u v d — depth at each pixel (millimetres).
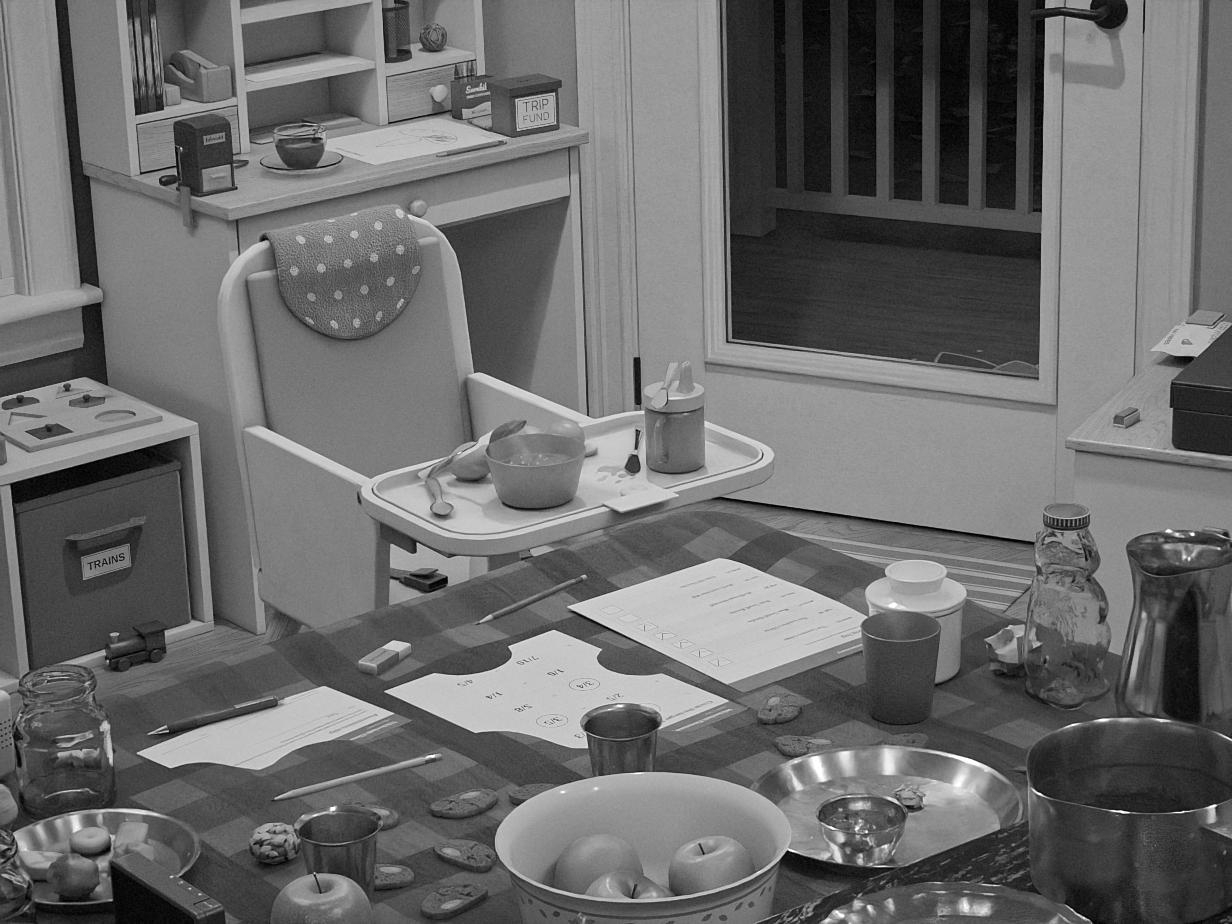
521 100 5180
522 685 2927
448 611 3092
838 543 5379
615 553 3222
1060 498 5281
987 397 5286
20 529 4816
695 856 2416
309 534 3680
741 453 3579
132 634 5002
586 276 5557
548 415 3801
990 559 5291
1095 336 5157
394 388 3873
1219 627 2653
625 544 3238
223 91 5083
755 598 3114
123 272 5122
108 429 4924
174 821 2626
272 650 2988
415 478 3519
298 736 2830
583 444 3448
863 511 5470
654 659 2976
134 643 4936
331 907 2358
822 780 2700
